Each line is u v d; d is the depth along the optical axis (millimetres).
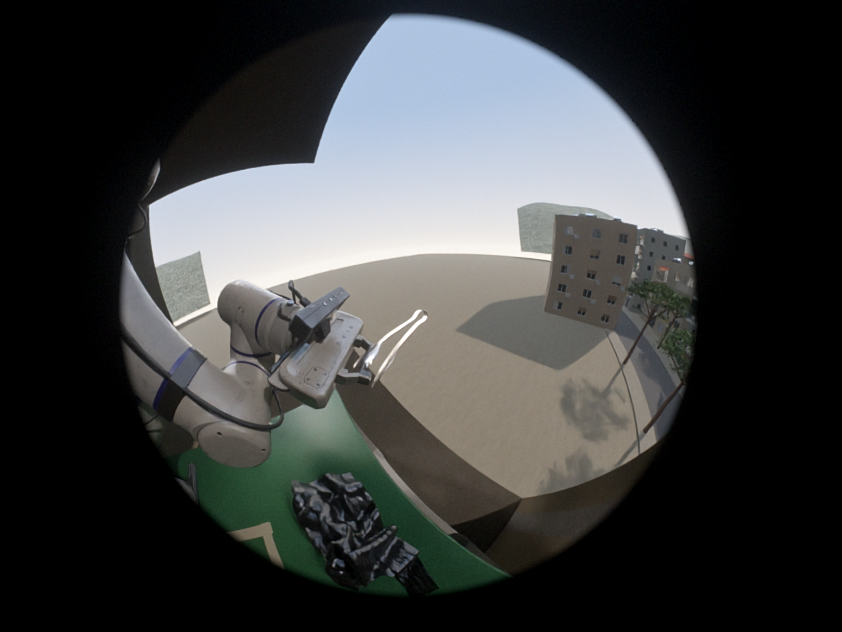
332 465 206
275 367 139
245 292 166
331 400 389
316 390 134
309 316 146
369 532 75
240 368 134
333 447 250
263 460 77
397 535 79
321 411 347
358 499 138
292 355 157
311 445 243
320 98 375
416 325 246
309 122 572
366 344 264
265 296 183
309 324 139
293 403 1048
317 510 86
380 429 899
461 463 608
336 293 220
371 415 1016
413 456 698
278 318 173
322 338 215
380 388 1285
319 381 146
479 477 496
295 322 134
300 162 1083
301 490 113
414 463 652
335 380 181
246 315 153
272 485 114
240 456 57
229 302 146
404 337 255
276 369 139
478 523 241
